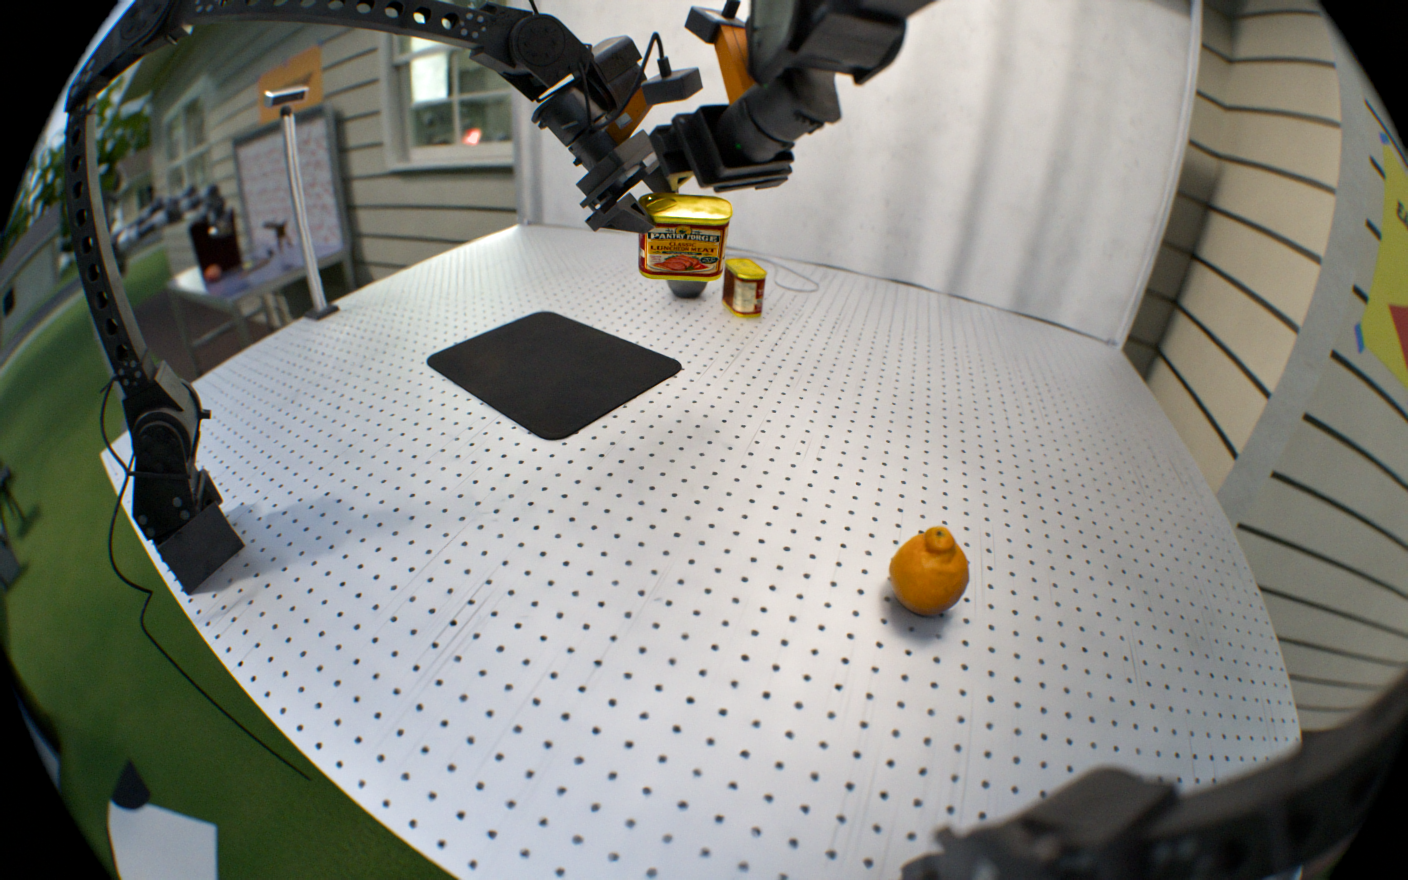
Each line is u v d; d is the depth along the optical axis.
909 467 0.590
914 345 0.882
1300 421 0.616
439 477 0.517
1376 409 0.476
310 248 0.788
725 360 0.773
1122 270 0.957
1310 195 0.459
